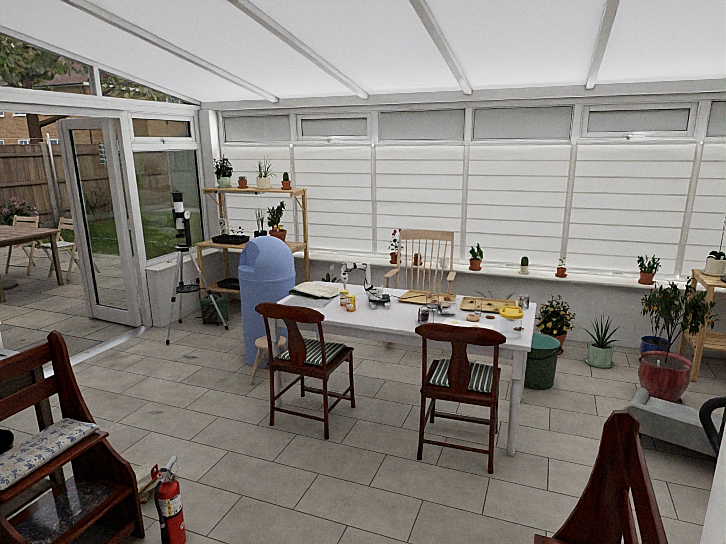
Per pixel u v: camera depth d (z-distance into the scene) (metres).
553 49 3.363
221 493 2.602
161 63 4.146
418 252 4.721
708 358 4.153
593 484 1.491
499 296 4.705
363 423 3.238
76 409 2.233
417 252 5.024
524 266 4.505
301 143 5.206
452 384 2.708
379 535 2.314
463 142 4.608
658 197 4.116
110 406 3.477
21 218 7.136
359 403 3.487
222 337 4.698
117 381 3.843
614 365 4.039
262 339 3.817
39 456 1.949
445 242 4.892
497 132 4.499
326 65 3.854
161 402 3.525
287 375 3.917
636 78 3.876
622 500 1.445
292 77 4.348
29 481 1.872
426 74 4.059
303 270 5.422
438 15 2.924
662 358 3.501
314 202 5.294
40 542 1.922
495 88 4.351
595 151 4.191
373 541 2.280
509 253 4.693
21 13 3.233
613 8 2.608
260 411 3.394
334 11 2.946
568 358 4.177
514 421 2.820
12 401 2.044
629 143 4.086
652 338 4.098
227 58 3.923
